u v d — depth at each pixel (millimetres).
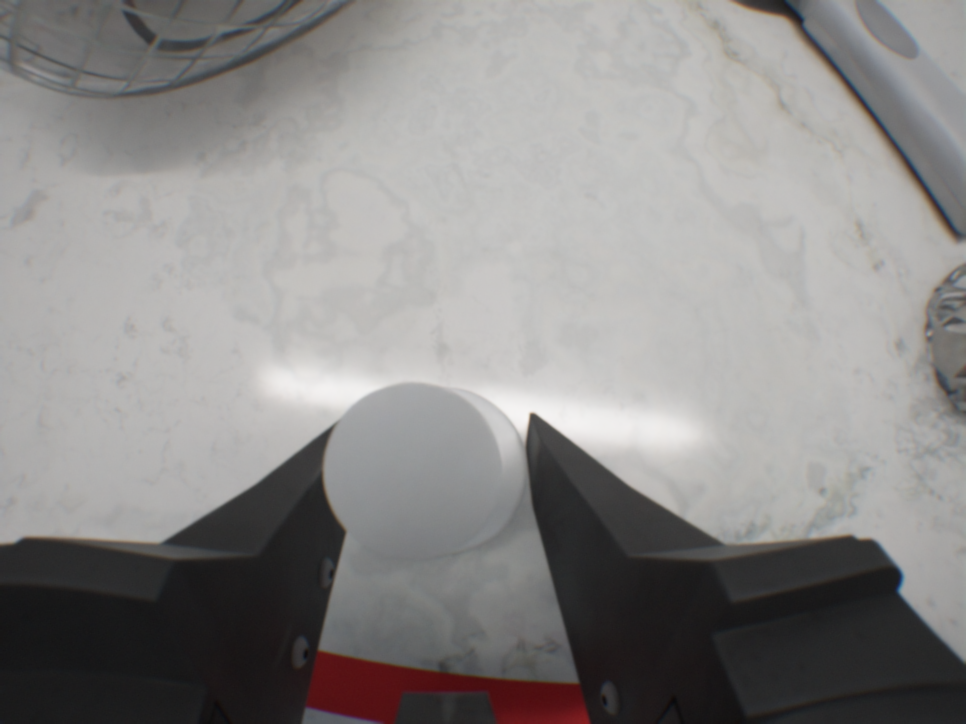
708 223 161
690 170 165
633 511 83
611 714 75
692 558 56
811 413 148
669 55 178
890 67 158
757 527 140
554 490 102
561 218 159
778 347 152
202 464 139
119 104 168
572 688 128
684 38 181
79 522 133
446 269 155
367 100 168
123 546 52
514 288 154
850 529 140
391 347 149
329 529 99
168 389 144
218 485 138
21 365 143
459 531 52
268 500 82
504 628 132
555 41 177
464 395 126
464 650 131
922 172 165
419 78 171
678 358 151
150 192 159
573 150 165
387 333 150
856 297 158
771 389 149
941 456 145
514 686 128
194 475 139
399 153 163
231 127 165
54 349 145
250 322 149
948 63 189
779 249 160
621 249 158
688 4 186
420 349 149
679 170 165
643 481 142
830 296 157
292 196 159
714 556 55
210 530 71
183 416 142
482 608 133
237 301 151
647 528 78
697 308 154
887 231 165
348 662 128
